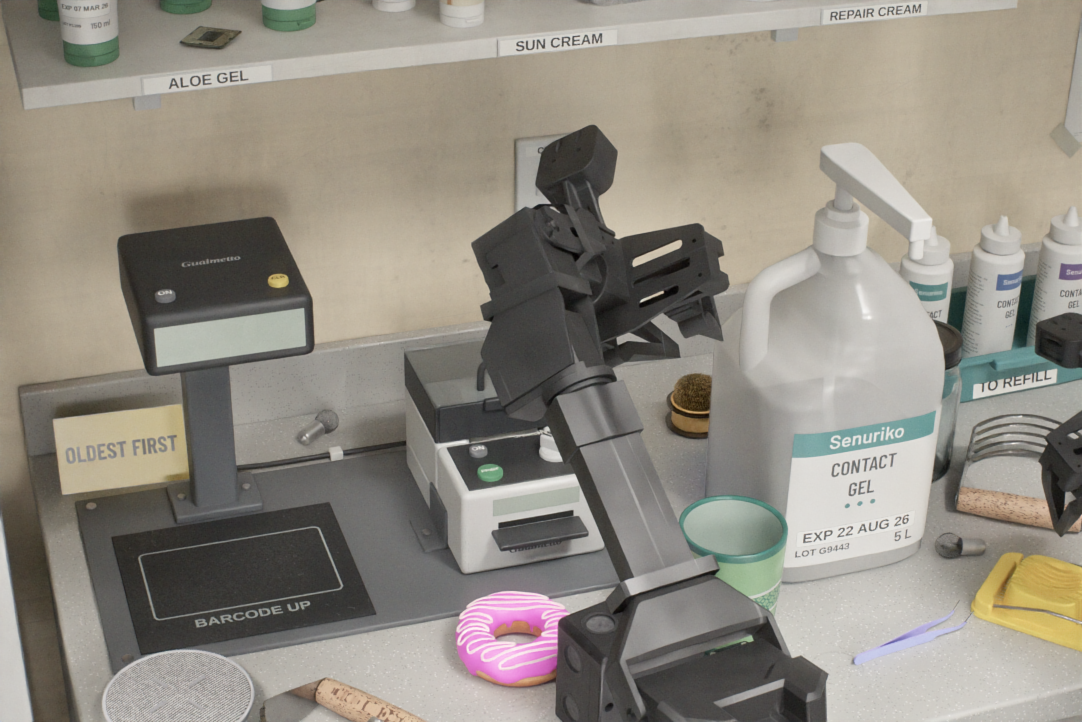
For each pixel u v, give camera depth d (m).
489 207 1.942
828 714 1.587
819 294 1.665
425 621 1.681
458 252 1.955
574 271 1.228
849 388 1.645
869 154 1.629
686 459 1.912
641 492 1.168
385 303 1.957
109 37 1.530
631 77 1.924
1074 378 2.049
